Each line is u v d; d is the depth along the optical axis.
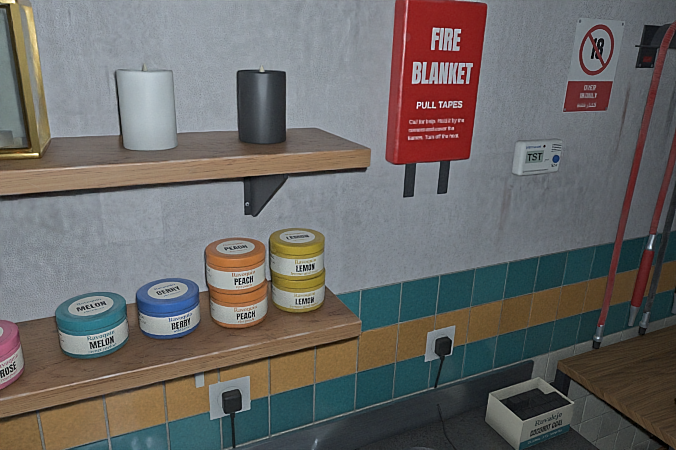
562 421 1.239
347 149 0.738
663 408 1.253
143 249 0.862
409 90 0.932
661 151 1.381
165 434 0.982
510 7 1.032
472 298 1.233
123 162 0.615
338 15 0.885
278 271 0.841
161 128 0.680
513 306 1.305
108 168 0.606
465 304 1.228
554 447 1.212
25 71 0.585
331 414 1.150
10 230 0.768
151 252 0.869
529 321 1.351
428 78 0.942
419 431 1.247
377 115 0.976
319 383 1.108
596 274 1.414
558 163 1.175
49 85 0.734
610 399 1.293
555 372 1.471
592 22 1.135
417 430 1.250
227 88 0.842
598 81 1.198
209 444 1.033
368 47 0.926
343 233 1.024
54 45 0.722
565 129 1.202
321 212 0.988
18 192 0.573
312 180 0.959
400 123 0.945
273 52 0.856
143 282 0.879
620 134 1.290
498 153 1.135
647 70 1.261
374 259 1.076
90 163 0.605
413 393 1.245
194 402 0.988
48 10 0.707
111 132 0.787
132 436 0.953
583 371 1.386
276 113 0.746
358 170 0.995
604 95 1.220
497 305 1.278
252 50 0.840
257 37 0.838
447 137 1.000
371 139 0.986
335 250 1.028
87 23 0.731
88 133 0.774
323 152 0.720
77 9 0.721
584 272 1.388
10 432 0.854
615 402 1.282
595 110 1.222
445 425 1.235
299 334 0.797
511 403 1.242
